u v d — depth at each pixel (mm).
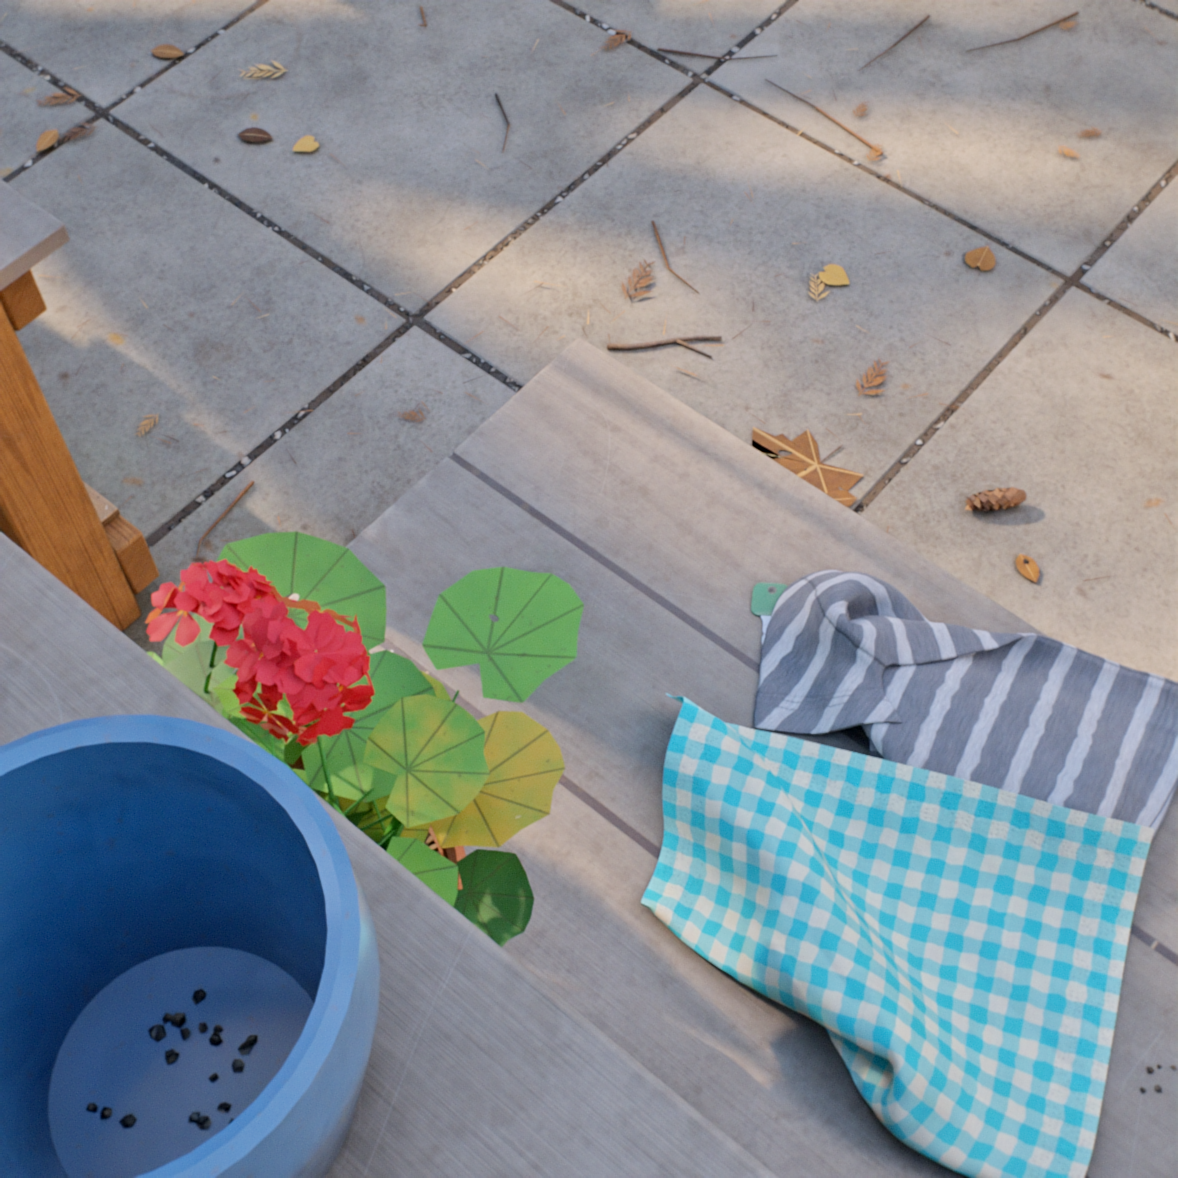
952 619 931
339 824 412
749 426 2098
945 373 2140
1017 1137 766
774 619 925
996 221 2285
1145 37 2486
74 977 375
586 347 1044
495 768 627
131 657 439
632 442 1003
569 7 2548
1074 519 2014
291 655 541
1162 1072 793
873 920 826
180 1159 282
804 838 819
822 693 894
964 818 843
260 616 549
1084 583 1964
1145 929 831
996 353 2158
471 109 2424
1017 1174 756
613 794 876
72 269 2264
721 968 815
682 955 828
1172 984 816
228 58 2493
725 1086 792
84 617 446
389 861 407
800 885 801
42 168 2372
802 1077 794
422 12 2532
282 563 712
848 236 2274
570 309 2210
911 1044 761
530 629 663
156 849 361
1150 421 2093
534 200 2322
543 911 841
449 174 2352
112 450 2094
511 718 637
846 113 2407
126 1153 364
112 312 2220
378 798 684
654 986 819
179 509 2044
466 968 391
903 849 848
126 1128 366
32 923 357
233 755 323
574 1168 366
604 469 992
